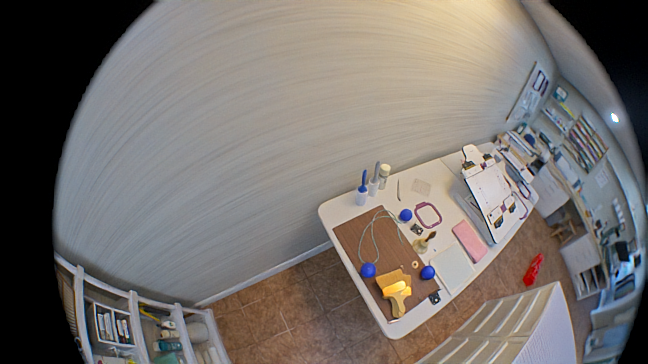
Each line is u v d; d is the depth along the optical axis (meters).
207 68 0.230
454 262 0.794
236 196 0.640
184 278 0.821
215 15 0.115
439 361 0.967
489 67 0.561
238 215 0.729
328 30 0.294
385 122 0.712
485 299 1.394
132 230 0.370
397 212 0.920
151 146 0.268
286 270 1.492
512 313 0.855
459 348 0.982
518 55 0.461
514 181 1.121
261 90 0.373
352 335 1.277
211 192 0.549
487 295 1.411
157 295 0.746
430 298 0.724
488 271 1.523
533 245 1.668
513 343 0.584
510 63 0.535
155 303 0.637
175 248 0.615
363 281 0.756
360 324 1.319
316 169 0.767
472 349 0.854
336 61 0.395
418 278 0.766
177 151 0.348
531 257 1.590
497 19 0.240
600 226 0.832
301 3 0.191
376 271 0.777
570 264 1.394
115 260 0.342
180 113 0.273
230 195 0.617
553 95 0.982
